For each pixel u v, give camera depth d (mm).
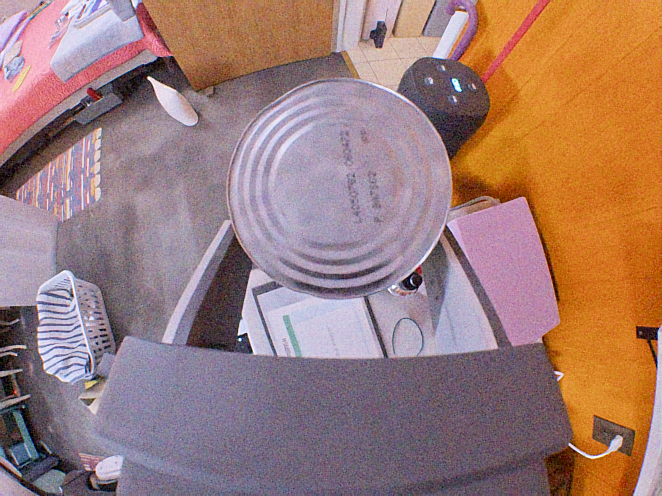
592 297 337
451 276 81
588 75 224
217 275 75
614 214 265
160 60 1360
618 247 268
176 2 713
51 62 707
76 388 1043
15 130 853
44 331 841
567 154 326
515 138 434
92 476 301
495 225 386
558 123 320
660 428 81
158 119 1294
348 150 81
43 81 756
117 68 1049
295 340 461
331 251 85
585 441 333
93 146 1249
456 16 408
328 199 83
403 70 1414
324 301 473
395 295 389
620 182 240
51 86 821
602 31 162
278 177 85
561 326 426
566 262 391
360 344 466
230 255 84
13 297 764
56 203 1184
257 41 1126
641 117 170
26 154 1217
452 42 469
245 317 471
